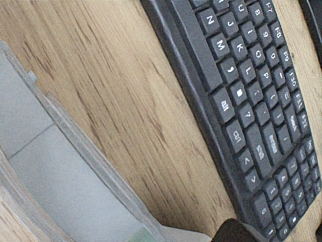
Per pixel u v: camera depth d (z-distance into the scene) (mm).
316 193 271
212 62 191
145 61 187
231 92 201
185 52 187
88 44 167
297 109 243
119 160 177
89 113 167
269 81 221
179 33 185
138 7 184
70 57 161
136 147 183
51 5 155
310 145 257
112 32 175
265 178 233
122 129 178
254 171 216
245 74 207
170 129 197
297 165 256
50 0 155
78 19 164
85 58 166
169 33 181
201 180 213
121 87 178
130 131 181
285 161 243
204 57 188
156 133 191
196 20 184
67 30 160
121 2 178
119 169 177
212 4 194
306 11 290
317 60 314
